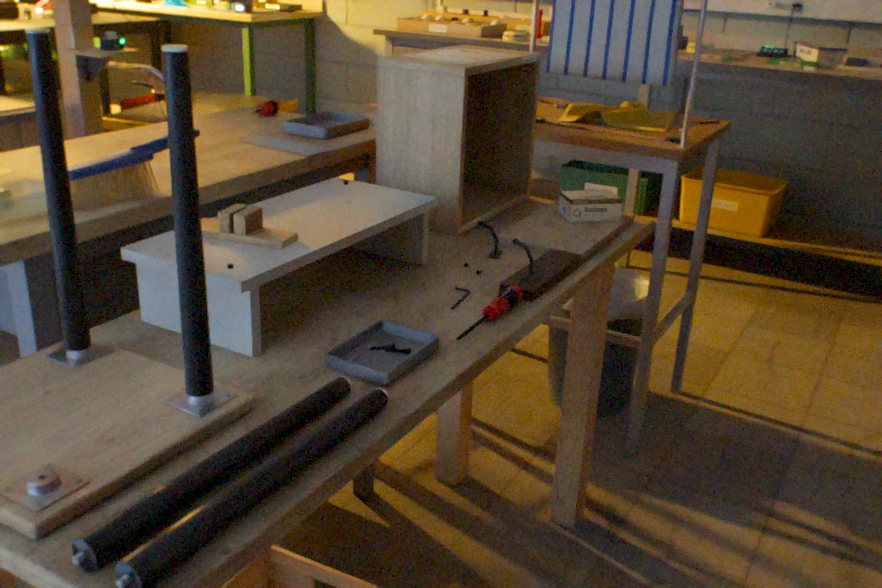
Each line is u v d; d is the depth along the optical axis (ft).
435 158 5.408
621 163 6.969
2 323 4.271
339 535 6.546
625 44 6.711
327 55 16.110
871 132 11.983
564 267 4.884
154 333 3.995
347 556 6.327
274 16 14.733
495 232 5.620
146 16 15.579
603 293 6.011
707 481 7.427
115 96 19.285
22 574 2.571
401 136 5.483
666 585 6.182
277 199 4.764
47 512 2.649
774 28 12.191
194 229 3.037
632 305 7.862
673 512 6.994
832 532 6.837
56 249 3.414
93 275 4.285
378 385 3.619
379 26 15.377
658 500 7.139
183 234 3.030
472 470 7.431
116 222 4.088
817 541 6.723
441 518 6.793
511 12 14.058
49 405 3.241
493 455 7.664
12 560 2.575
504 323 4.270
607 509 6.994
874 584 6.286
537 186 13.961
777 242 11.752
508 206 6.112
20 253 3.679
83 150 5.157
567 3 6.827
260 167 4.958
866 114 11.946
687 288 8.476
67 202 3.365
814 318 10.910
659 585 6.179
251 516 2.768
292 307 4.343
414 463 7.494
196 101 11.587
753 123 12.719
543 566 6.316
